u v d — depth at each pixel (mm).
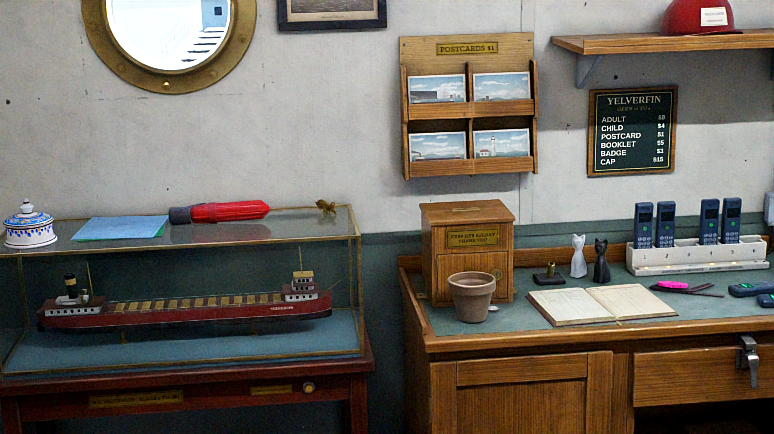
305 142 2702
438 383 2374
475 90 2672
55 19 2556
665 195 2848
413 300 2541
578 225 2838
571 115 2762
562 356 2391
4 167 2634
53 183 2658
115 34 2555
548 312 2462
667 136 2790
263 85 2653
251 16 2596
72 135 2632
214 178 2700
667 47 2439
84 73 2597
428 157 2699
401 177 2754
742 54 2770
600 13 2700
